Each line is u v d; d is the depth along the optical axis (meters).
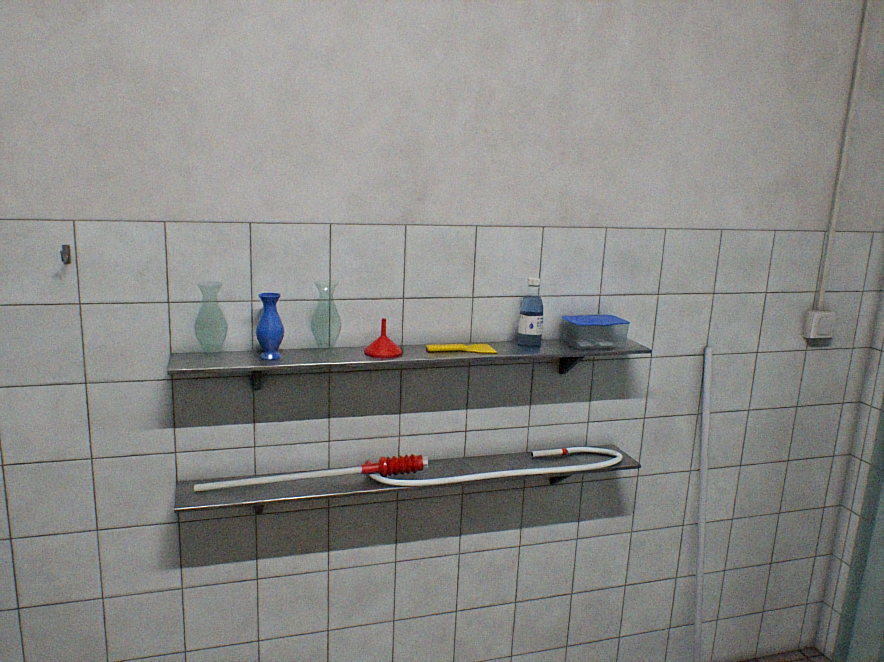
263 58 1.741
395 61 1.833
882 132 2.330
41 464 1.806
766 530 2.586
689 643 2.605
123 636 1.974
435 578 2.224
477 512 2.213
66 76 1.629
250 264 1.842
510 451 2.197
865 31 2.207
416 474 2.021
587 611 2.431
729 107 2.145
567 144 2.021
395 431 2.069
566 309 2.139
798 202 2.297
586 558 2.377
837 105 2.255
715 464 2.445
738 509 2.523
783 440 2.510
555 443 2.237
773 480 2.540
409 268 1.968
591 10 1.951
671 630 2.564
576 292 2.136
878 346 2.494
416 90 1.865
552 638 2.414
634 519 2.398
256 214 1.821
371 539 2.128
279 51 1.747
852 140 2.303
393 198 1.913
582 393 2.224
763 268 2.314
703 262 2.241
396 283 1.967
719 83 2.116
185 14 1.670
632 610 2.489
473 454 2.161
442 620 2.268
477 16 1.866
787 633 2.745
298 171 1.826
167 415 1.870
